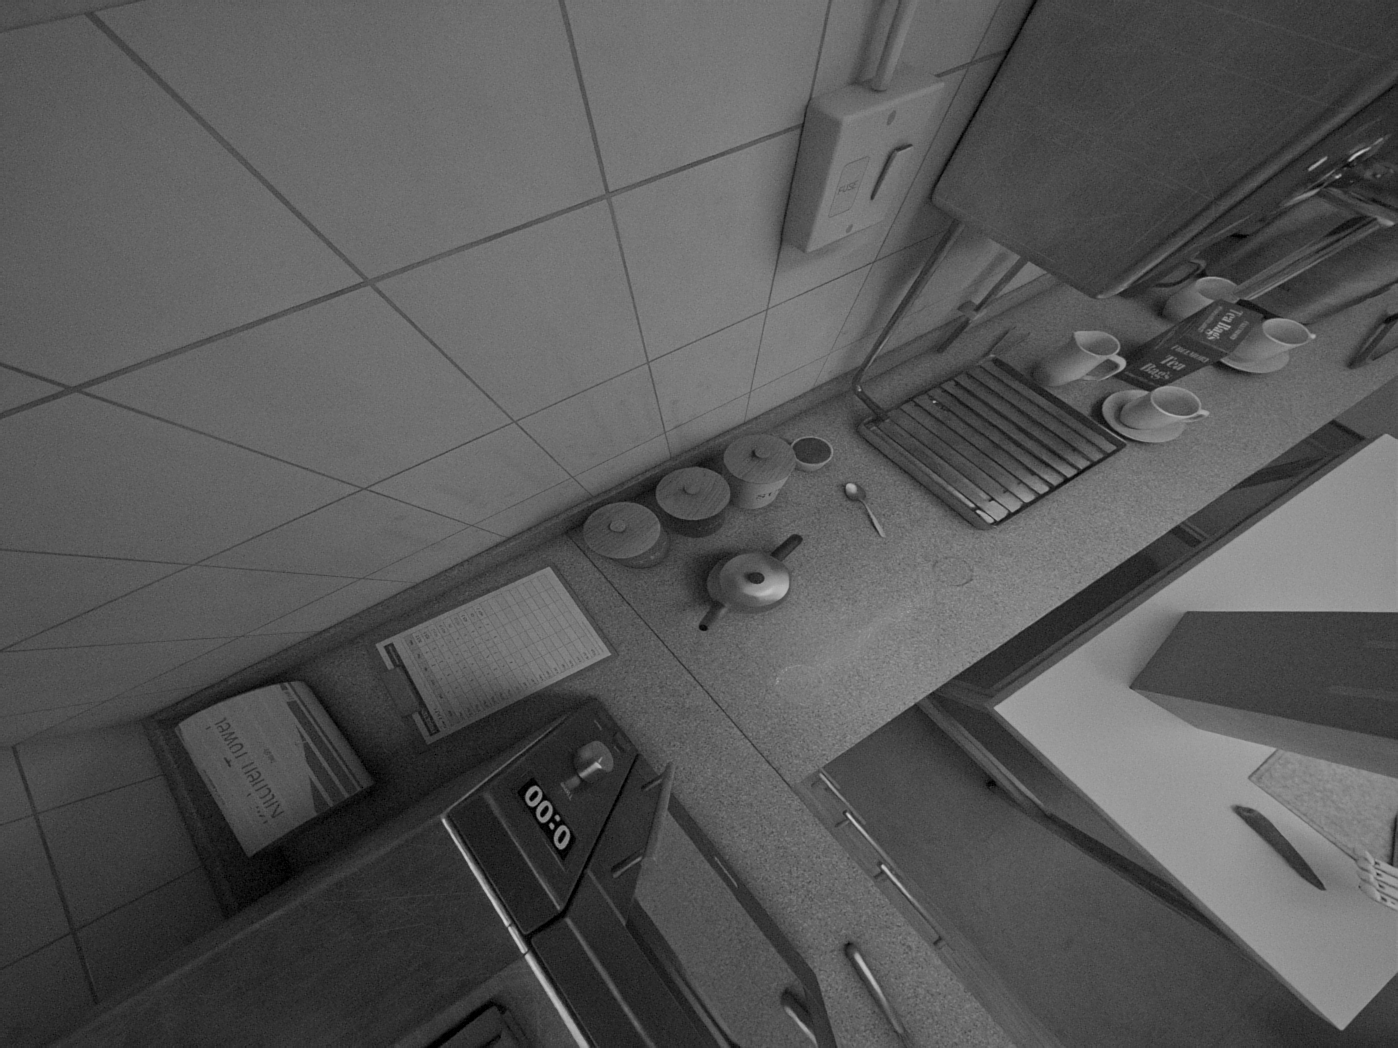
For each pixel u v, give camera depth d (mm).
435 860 245
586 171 198
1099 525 617
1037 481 613
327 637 513
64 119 117
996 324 751
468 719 525
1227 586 775
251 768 419
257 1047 217
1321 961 589
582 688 541
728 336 387
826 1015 387
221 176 141
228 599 356
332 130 144
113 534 243
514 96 160
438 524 424
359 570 426
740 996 317
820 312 435
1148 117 233
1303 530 813
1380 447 876
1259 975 1108
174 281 158
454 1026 220
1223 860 630
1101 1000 1092
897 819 1233
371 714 532
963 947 855
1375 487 844
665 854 385
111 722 446
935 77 227
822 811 717
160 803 439
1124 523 618
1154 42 215
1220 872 625
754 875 472
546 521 560
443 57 142
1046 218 298
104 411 185
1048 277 712
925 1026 428
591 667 547
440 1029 219
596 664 548
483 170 177
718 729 524
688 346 368
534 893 241
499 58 149
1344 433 1586
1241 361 711
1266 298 730
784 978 388
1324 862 629
